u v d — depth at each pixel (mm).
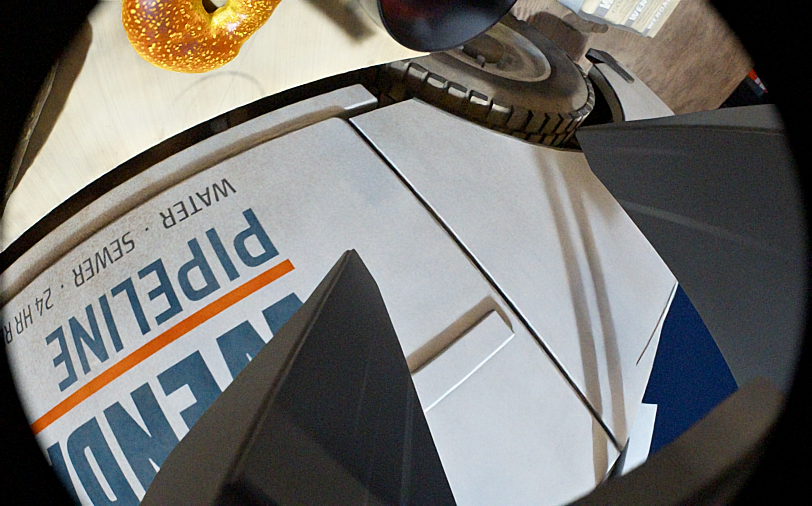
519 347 493
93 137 148
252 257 460
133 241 421
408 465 56
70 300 355
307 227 500
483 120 822
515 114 783
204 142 536
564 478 416
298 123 598
